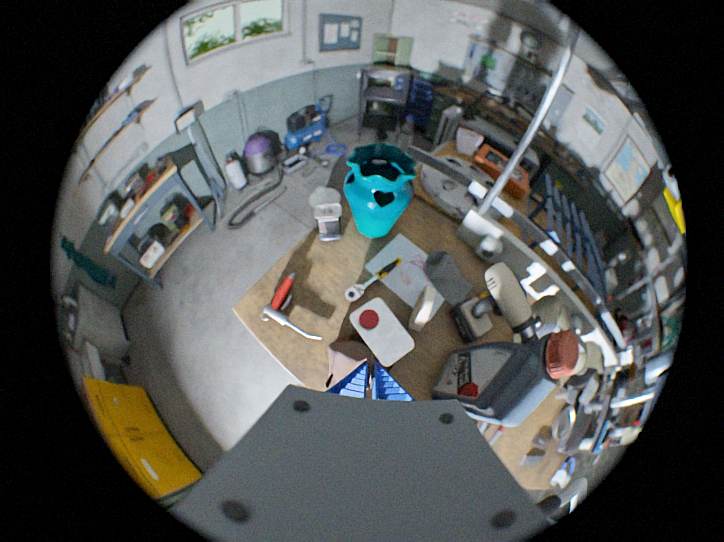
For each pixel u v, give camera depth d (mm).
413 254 621
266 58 1104
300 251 597
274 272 559
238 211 1739
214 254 1533
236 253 1558
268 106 1633
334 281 562
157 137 795
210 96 996
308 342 480
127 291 1103
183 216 1391
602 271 601
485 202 511
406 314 535
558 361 153
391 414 65
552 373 162
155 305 1211
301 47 1248
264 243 1624
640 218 831
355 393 105
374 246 624
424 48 1747
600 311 410
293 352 464
